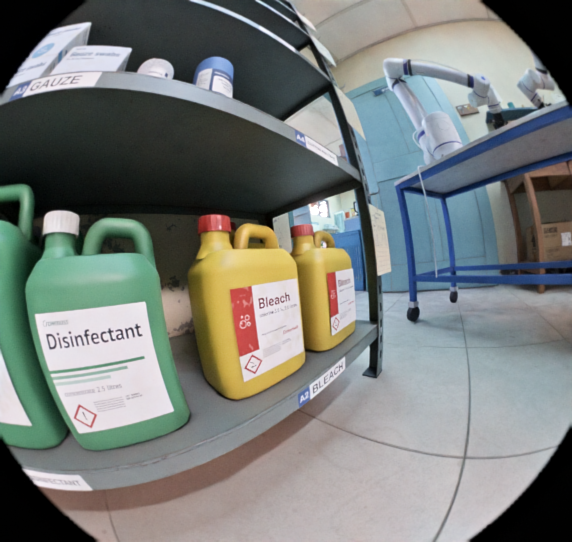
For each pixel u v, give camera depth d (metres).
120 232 0.152
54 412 0.056
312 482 0.154
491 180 0.480
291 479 0.163
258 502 0.123
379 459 0.168
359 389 0.366
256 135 0.254
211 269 0.194
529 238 0.545
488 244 0.850
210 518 0.085
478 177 0.515
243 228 0.266
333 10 0.740
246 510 0.108
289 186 0.471
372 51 1.186
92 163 0.189
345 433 0.244
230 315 0.196
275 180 0.428
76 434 0.057
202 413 0.166
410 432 0.198
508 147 0.246
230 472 0.175
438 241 1.134
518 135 0.158
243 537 0.063
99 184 0.254
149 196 0.381
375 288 0.432
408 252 0.714
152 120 0.167
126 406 0.102
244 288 0.207
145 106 0.140
